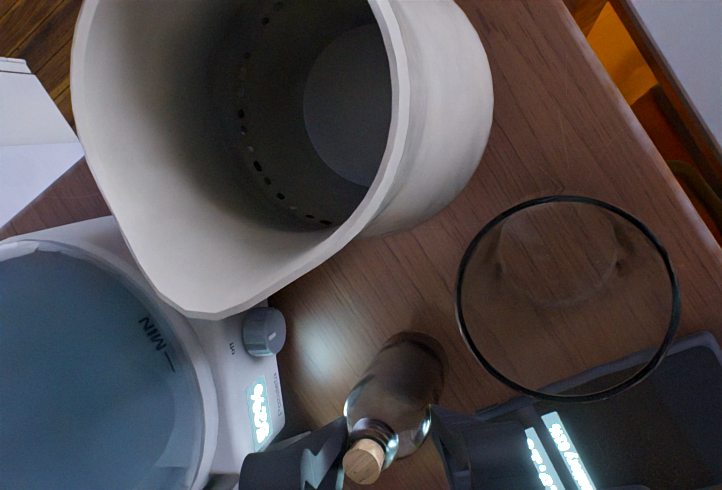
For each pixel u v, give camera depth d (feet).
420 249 1.003
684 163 1.142
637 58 2.776
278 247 0.551
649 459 0.939
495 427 0.602
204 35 0.620
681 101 0.960
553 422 0.967
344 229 0.447
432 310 1.019
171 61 0.576
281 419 1.066
